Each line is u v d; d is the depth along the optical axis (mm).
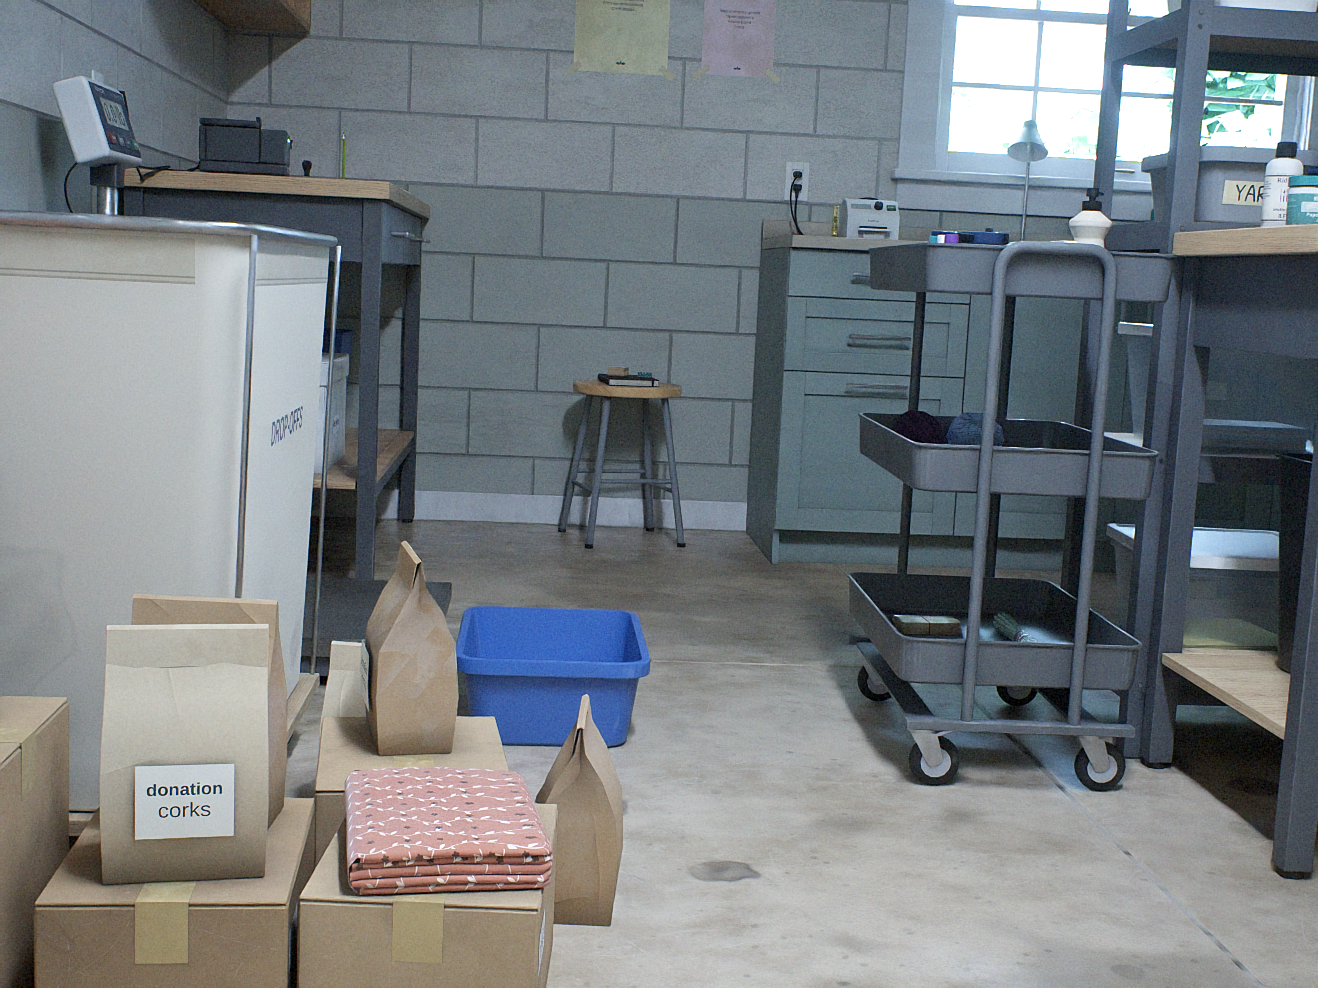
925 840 2240
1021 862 2171
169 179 3449
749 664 3233
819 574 4266
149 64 3738
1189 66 2535
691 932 1885
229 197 3492
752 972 1784
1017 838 2266
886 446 2637
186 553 1798
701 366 4875
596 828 1875
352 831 1575
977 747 2711
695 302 4847
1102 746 2481
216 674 1537
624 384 4517
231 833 1524
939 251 2362
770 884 2048
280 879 1547
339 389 3922
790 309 4272
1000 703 3010
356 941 1513
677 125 4771
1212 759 2706
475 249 4776
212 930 1489
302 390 2239
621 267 4816
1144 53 2907
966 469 2406
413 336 4720
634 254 4813
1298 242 2131
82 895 1486
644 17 4718
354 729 2057
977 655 2429
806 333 4292
